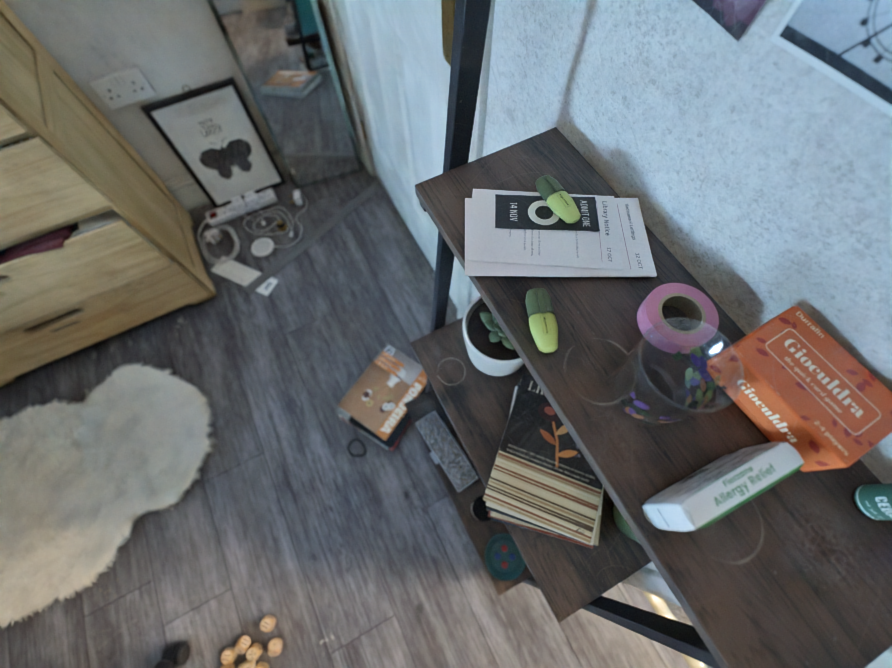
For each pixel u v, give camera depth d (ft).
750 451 0.947
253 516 3.980
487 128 2.213
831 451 0.914
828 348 1.012
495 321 2.237
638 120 1.300
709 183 1.174
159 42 3.998
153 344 4.760
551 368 1.169
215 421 4.372
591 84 1.411
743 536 0.985
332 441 4.259
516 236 1.335
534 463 2.128
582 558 2.116
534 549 2.138
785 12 0.849
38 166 2.970
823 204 0.940
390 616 3.621
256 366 4.620
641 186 1.410
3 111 2.594
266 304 4.947
